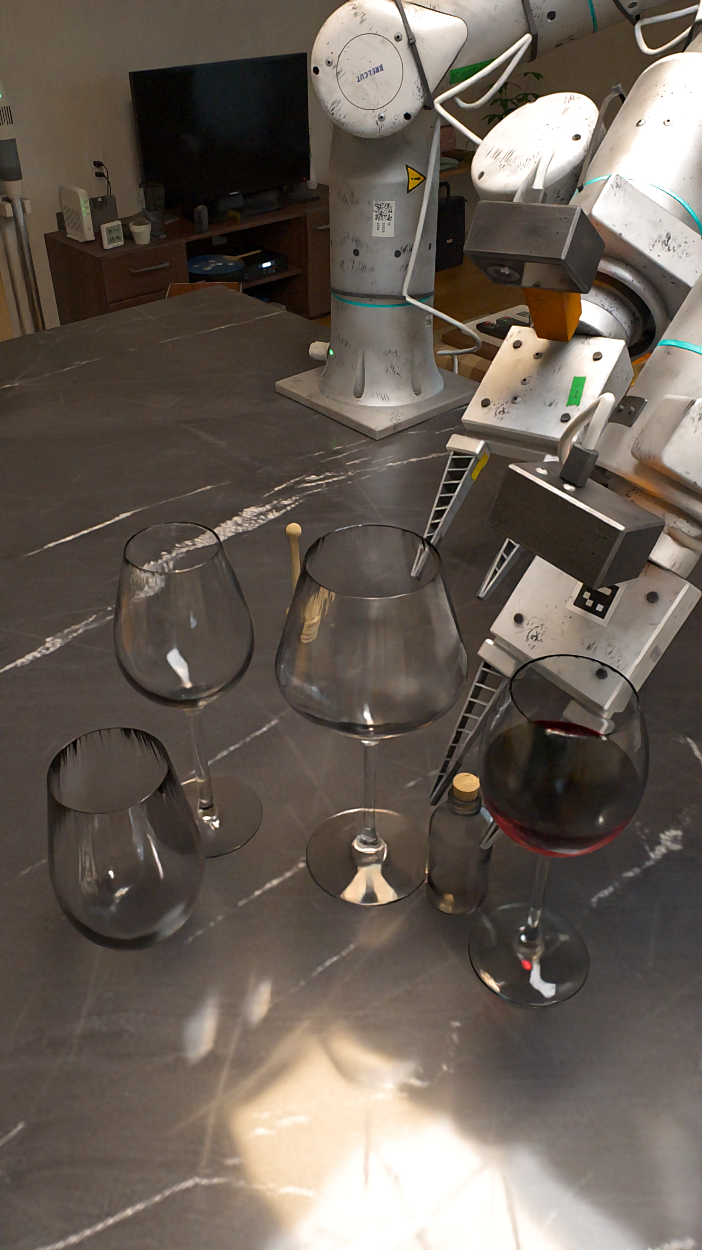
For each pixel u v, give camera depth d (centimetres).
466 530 98.4
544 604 54.8
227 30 355.0
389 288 111.5
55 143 332.5
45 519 100.6
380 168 104.6
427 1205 47.7
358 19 90.5
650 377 51.2
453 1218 47.2
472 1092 52.1
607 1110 51.3
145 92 321.0
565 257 53.8
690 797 69.1
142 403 123.7
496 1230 46.7
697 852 65.1
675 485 49.0
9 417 120.5
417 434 116.1
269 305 153.2
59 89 325.5
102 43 328.1
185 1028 55.2
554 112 71.2
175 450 113.1
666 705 77.0
